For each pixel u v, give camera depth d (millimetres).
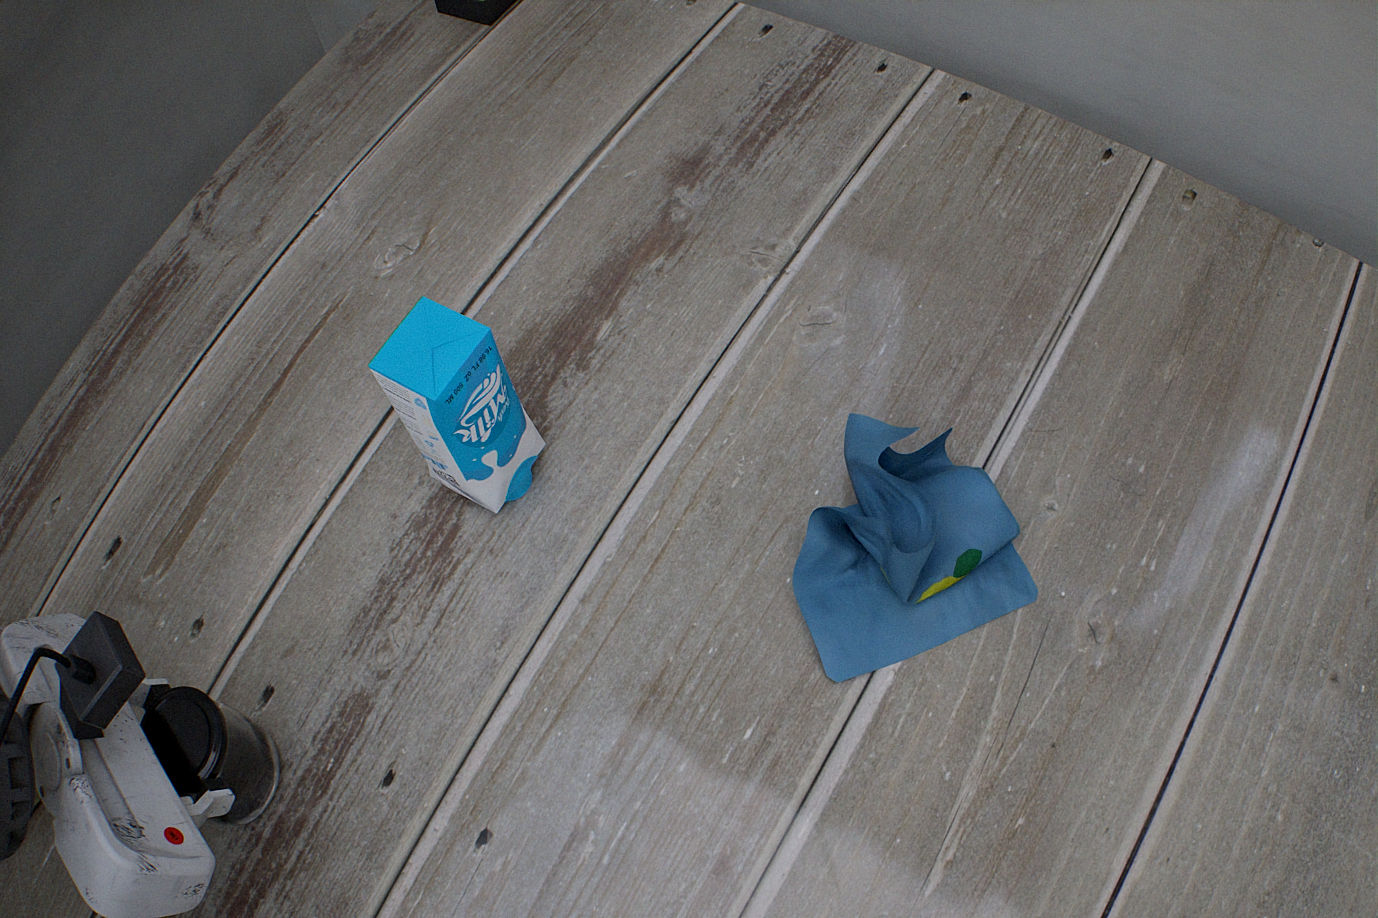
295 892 642
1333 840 676
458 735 684
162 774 543
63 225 1094
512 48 897
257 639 700
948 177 848
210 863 524
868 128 864
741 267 811
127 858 473
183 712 591
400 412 628
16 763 444
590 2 920
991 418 772
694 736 689
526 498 742
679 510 741
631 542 733
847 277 810
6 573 709
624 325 791
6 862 630
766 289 805
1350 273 834
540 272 807
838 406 772
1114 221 839
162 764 579
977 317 801
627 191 836
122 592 708
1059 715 701
